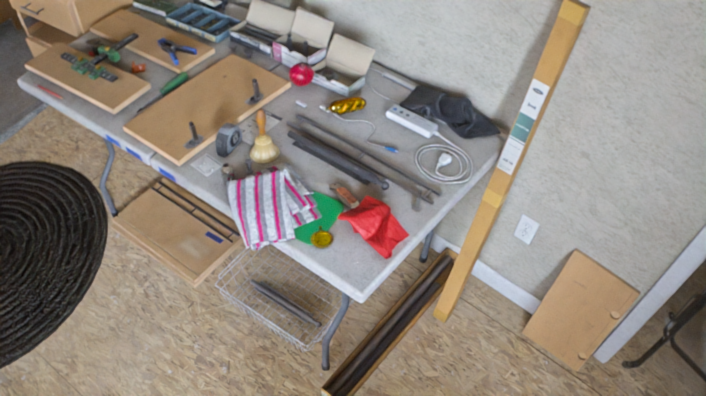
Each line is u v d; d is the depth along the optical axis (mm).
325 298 2169
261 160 1467
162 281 2179
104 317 2109
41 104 2594
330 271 1345
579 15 1109
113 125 1527
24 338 2052
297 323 2126
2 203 2312
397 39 1564
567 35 1162
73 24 1715
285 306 2143
